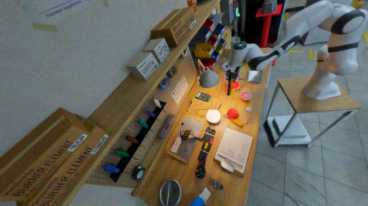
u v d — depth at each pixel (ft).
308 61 7.400
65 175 1.249
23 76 1.405
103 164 2.283
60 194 1.236
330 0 6.341
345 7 1.829
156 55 2.228
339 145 4.675
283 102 6.365
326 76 2.779
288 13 11.211
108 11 2.010
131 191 3.080
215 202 2.645
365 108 5.115
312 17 1.876
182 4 3.542
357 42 2.144
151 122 2.930
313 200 4.057
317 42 7.985
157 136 3.456
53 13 1.515
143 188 3.274
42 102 1.562
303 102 3.269
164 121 3.611
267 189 4.568
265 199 4.426
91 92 1.997
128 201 3.051
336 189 4.044
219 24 5.000
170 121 3.569
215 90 4.590
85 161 1.388
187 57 4.083
